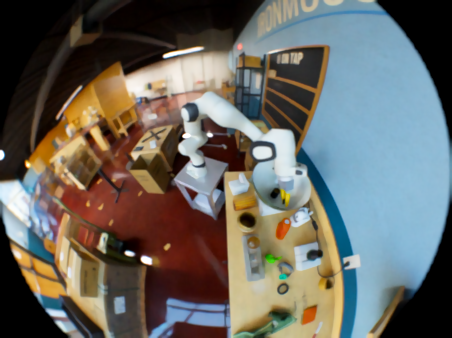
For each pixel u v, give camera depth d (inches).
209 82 198.57
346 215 14.22
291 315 8.27
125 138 129.41
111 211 57.42
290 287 13.14
